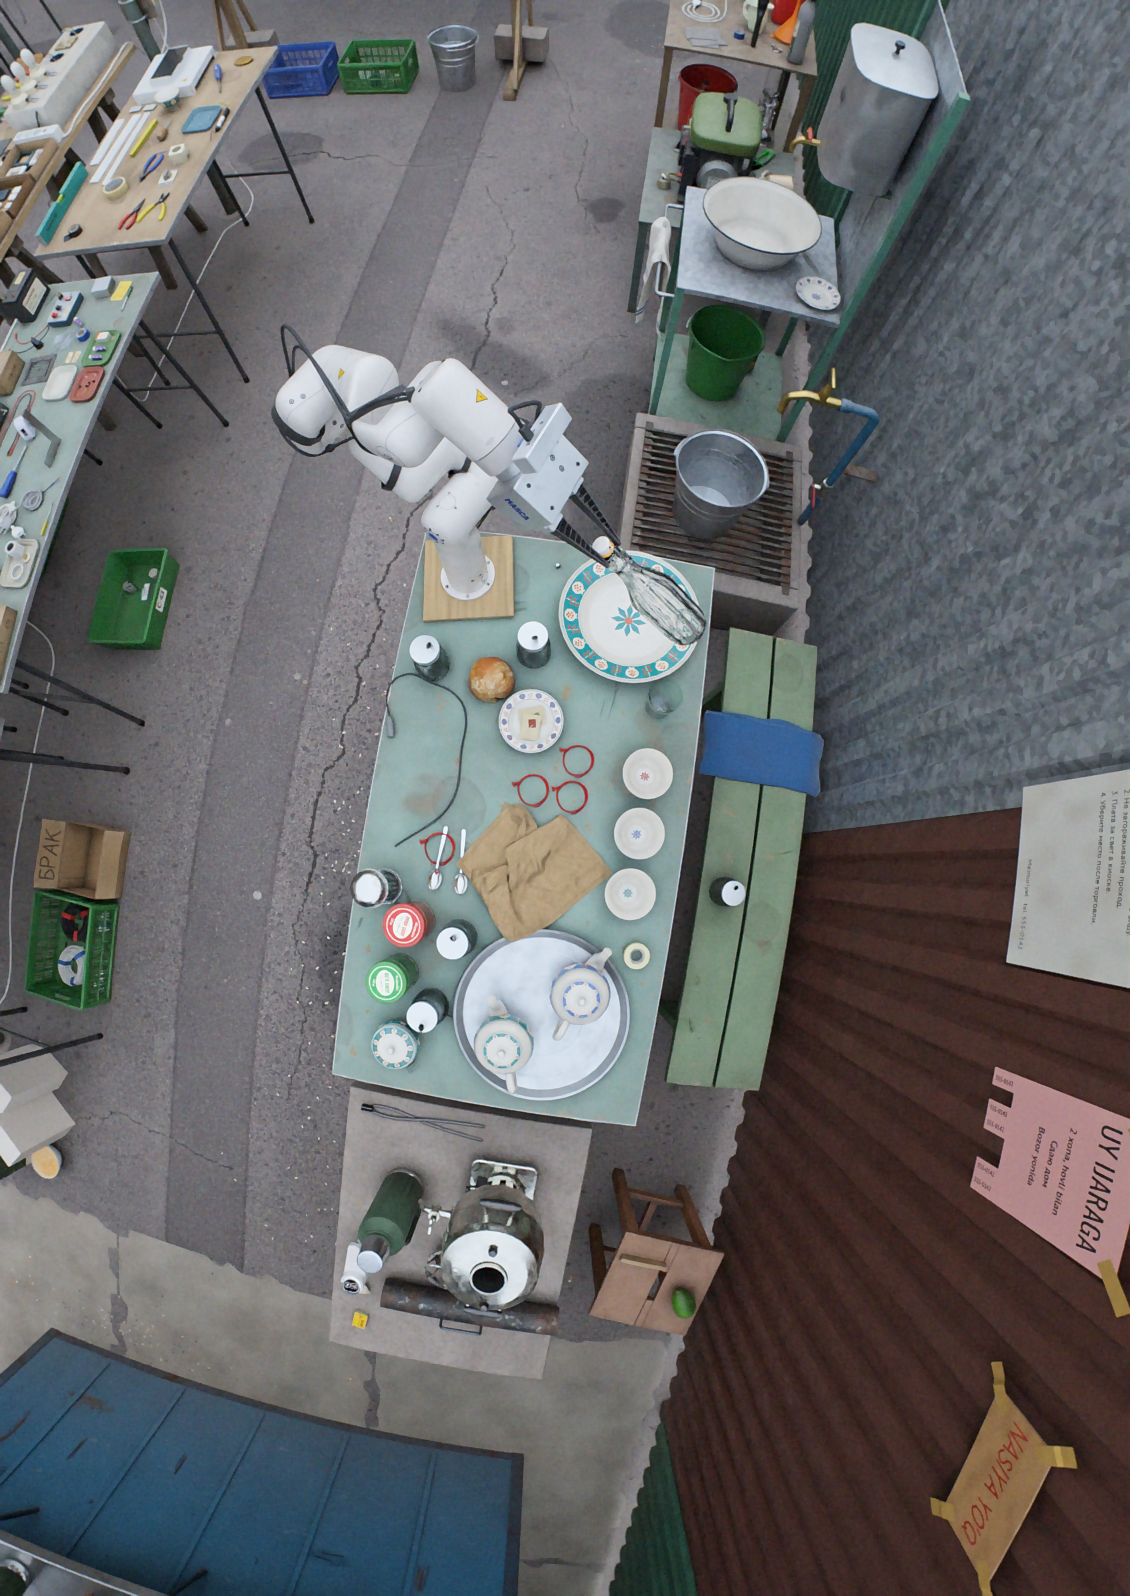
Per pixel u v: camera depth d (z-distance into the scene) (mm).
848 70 859
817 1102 1432
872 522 1559
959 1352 692
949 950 1020
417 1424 1873
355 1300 1375
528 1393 1888
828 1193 1225
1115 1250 511
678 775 1318
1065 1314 561
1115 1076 599
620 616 1337
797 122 1696
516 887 1293
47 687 2081
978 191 956
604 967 1284
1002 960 868
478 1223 1080
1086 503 748
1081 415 741
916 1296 830
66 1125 1916
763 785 1640
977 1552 505
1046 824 799
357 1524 1457
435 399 562
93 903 1898
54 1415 1518
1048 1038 737
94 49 1350
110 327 1411
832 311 1377
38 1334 1880
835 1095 1320
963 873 1032
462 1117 1418
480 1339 1368
